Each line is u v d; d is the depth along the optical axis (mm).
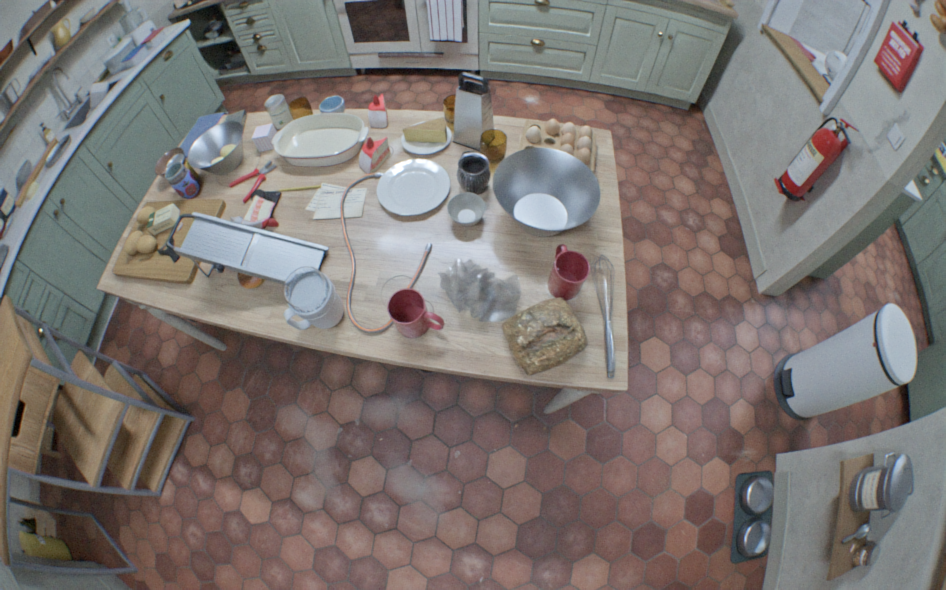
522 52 2240
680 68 2067
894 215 1079
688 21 1755
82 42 1250
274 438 1409
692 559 1114
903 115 638
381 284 881
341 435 1424
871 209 939
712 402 1433
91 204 1420
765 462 1273
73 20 1074
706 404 1431
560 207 975
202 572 1079
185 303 864
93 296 1502
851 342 1015
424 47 2311
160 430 1332
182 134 2049
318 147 1111
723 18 1651
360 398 1500
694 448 1345
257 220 913
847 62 872
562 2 1866
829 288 1671
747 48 1717
